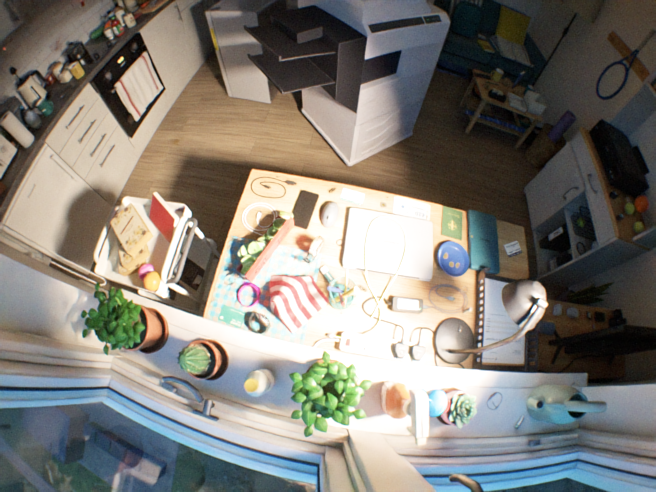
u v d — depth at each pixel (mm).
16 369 260
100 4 1419
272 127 2142
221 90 2359
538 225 1684
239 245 945
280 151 2040
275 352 642
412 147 2080
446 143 2114
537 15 2000
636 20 789
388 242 932
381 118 1636
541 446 471
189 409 514
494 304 857
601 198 1083
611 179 1020
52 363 366
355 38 1023
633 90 983
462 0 2059
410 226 957
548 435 506
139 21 1486
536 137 1924
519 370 764
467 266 894
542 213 1647
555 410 466
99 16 1471
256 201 1014
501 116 2075
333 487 316
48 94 1153
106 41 1323
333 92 1265
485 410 573
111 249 934
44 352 356
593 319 1045
